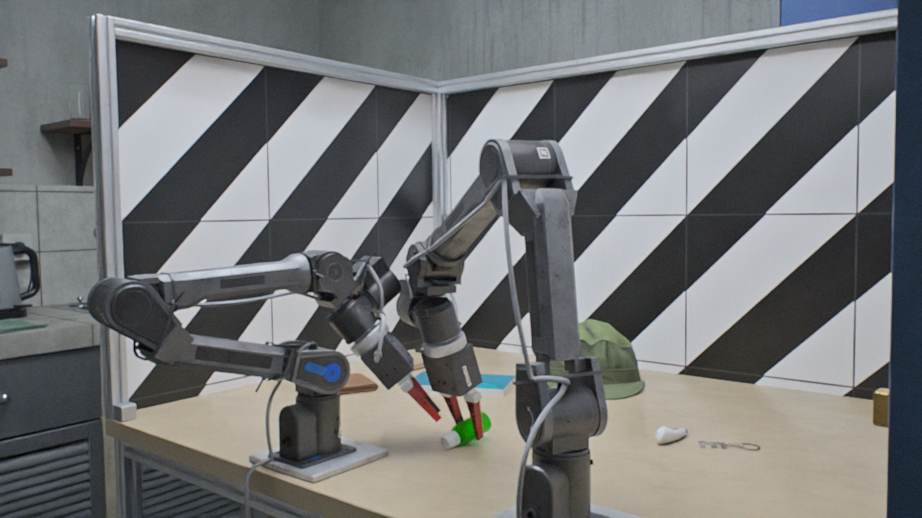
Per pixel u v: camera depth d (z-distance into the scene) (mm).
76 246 2556
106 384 1307
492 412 1316
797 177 1430
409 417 1290
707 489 942
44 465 1969
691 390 1459
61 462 2001
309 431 1033
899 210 391
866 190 1357
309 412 1036
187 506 2295
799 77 1418
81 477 2042
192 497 2307
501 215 836
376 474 1010
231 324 1512
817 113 1402
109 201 1283
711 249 1543
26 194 2427
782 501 900
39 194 2458
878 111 1338
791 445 1113
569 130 1741
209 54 1447
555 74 1723
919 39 381
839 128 1379
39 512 1958
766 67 1455
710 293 1549
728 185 1514
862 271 1368
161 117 1384
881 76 1332
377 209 1824
